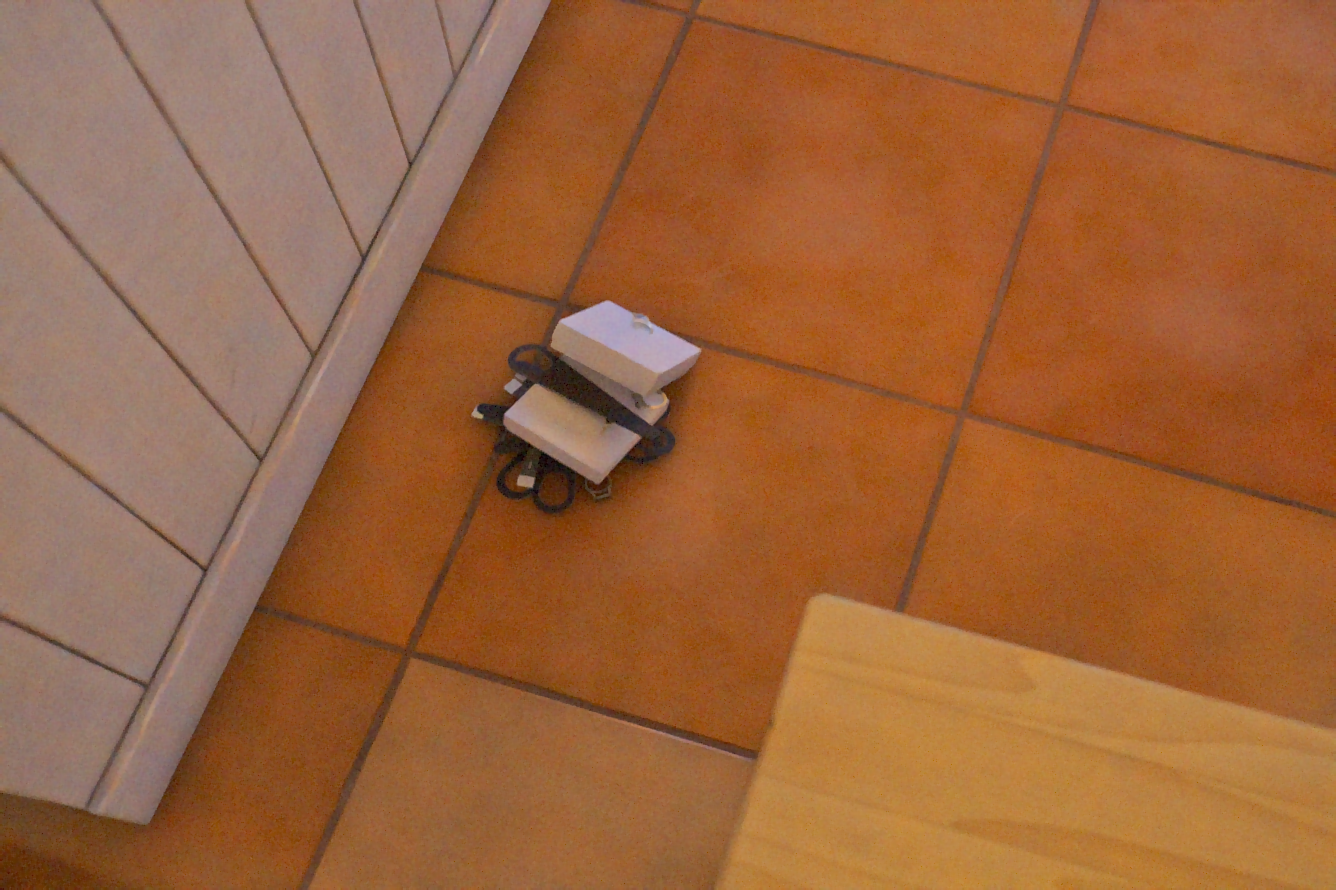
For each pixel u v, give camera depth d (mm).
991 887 632
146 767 1030
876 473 1177
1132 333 1223
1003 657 669
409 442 1186
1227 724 658
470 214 1265
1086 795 646
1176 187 1275
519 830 1074
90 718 944
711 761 1092
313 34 921
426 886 1059
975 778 649
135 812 1038
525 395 1141
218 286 912
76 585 865
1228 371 1210
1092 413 1196
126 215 778
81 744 945
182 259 855
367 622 1131
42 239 711
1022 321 1227
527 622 1131
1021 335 1222
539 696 1111
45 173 695
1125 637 1127
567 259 1248
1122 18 1340
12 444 747
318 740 1098
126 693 985
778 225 1260
